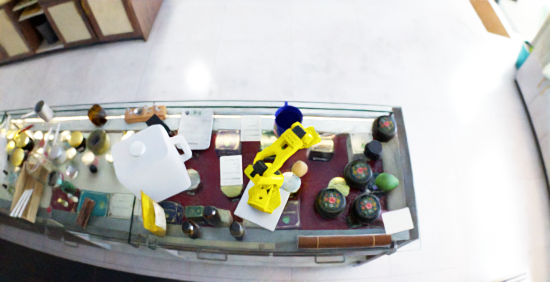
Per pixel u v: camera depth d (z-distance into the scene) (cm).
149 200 91.7
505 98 233.2
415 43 255.9
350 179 103.4
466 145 211.6
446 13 280.5
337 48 249.4
